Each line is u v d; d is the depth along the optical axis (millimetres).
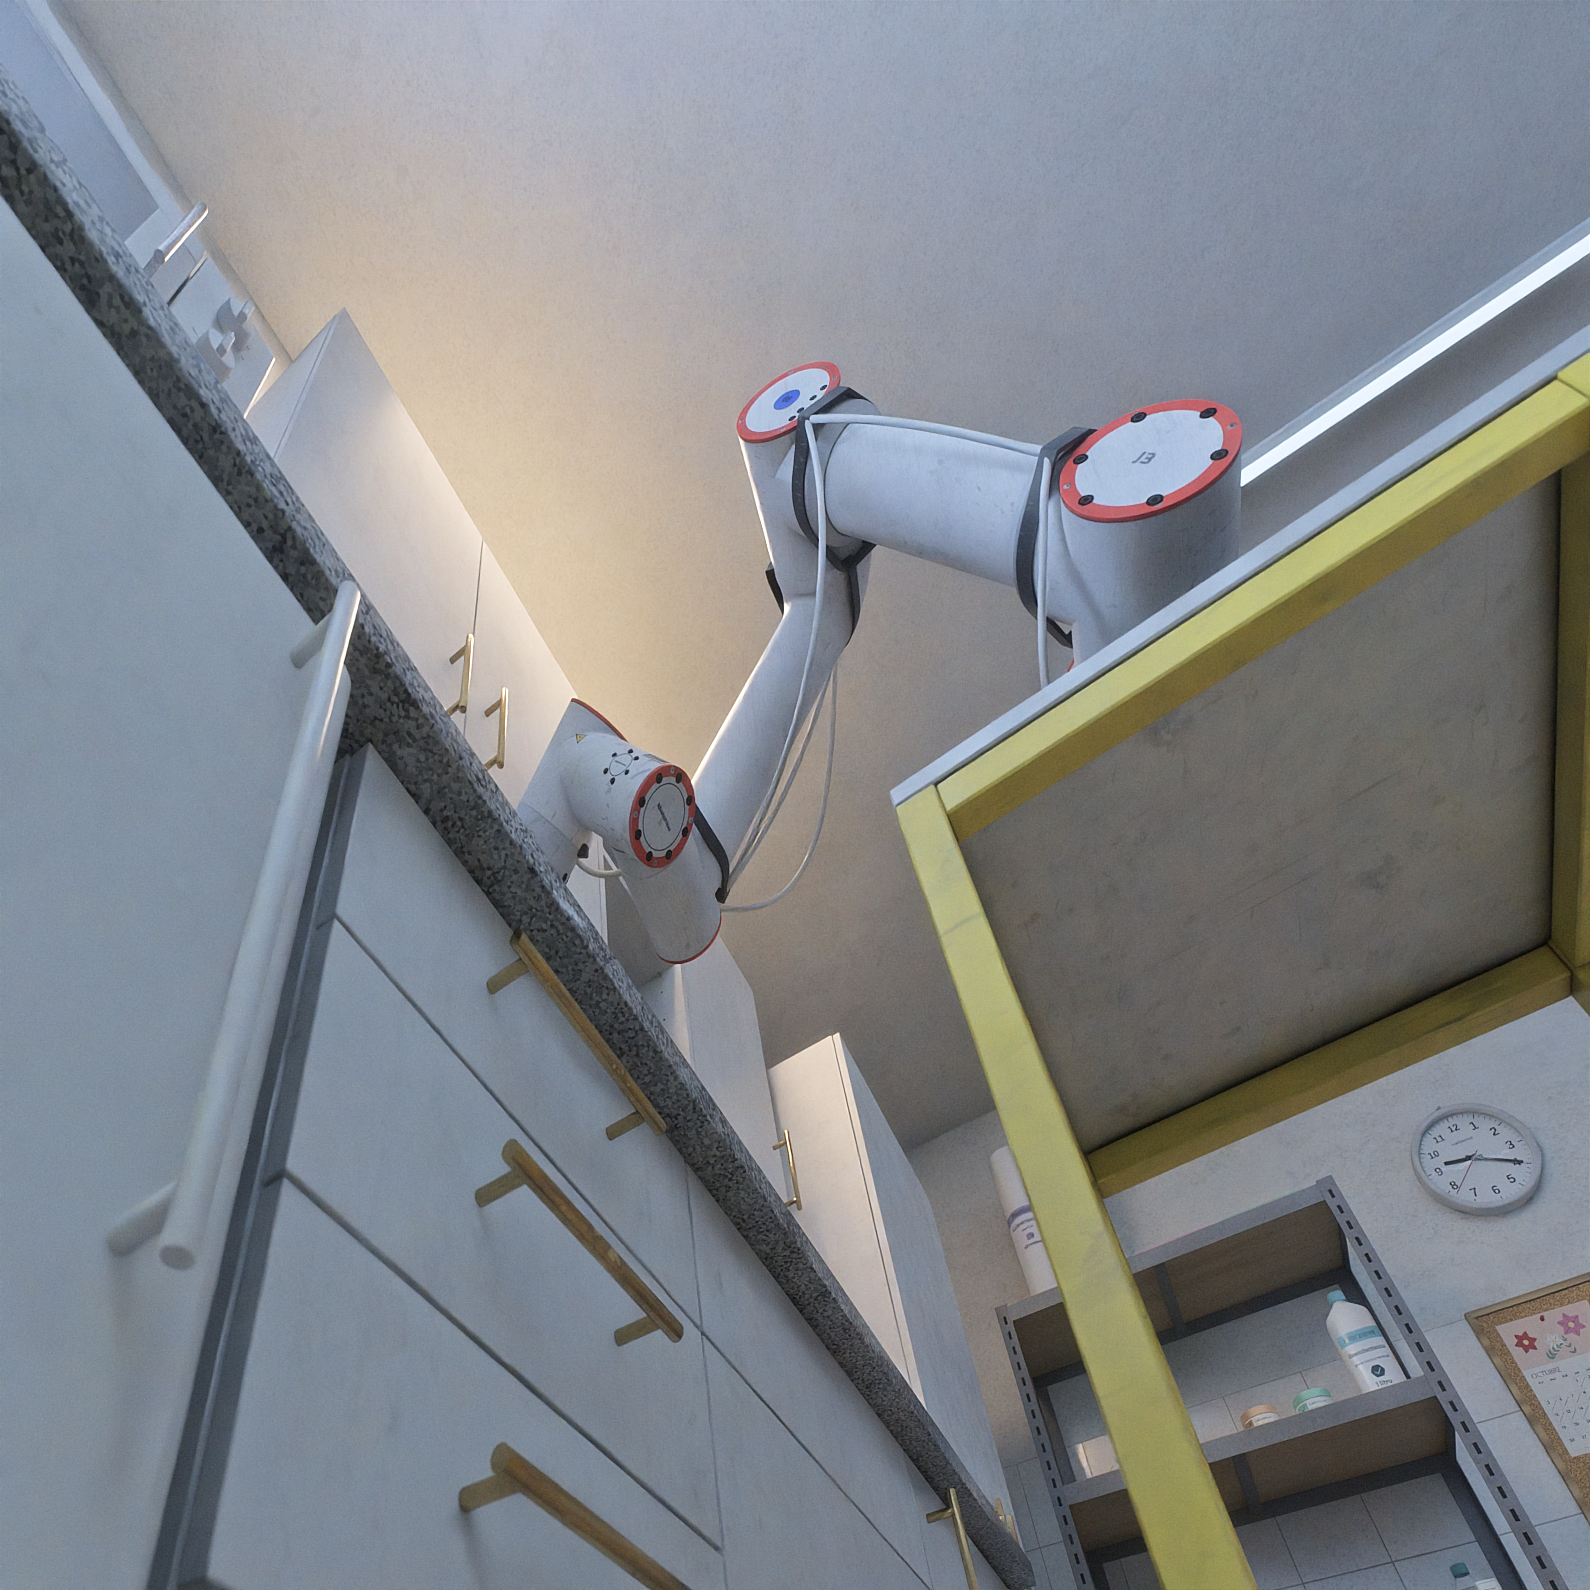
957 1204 3484
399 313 2079
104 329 511
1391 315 2094
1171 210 1981
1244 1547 2537
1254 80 1863
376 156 1921
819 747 2697
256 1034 405
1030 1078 503
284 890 383
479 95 1867
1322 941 734
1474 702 619
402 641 1384
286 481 583
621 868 957
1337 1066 782
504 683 1693
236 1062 327
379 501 1483
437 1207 536
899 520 898
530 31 1814
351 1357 439
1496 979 743
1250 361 2143
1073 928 724
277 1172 446
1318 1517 2478
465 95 1867
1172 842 680
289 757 496
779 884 2970
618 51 1831
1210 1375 2766
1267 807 664
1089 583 725
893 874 2951
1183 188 1960
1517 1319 2427
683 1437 705
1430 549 533
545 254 2019
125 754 393
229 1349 399
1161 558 681
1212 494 657
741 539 2363
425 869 655
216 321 1093
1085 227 1997
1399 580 572
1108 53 1838
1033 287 2058
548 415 2199
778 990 3224
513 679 1741
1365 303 2080
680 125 1896
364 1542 408
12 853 330
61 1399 281
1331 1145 2861
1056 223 1992
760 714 1037
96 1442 285
